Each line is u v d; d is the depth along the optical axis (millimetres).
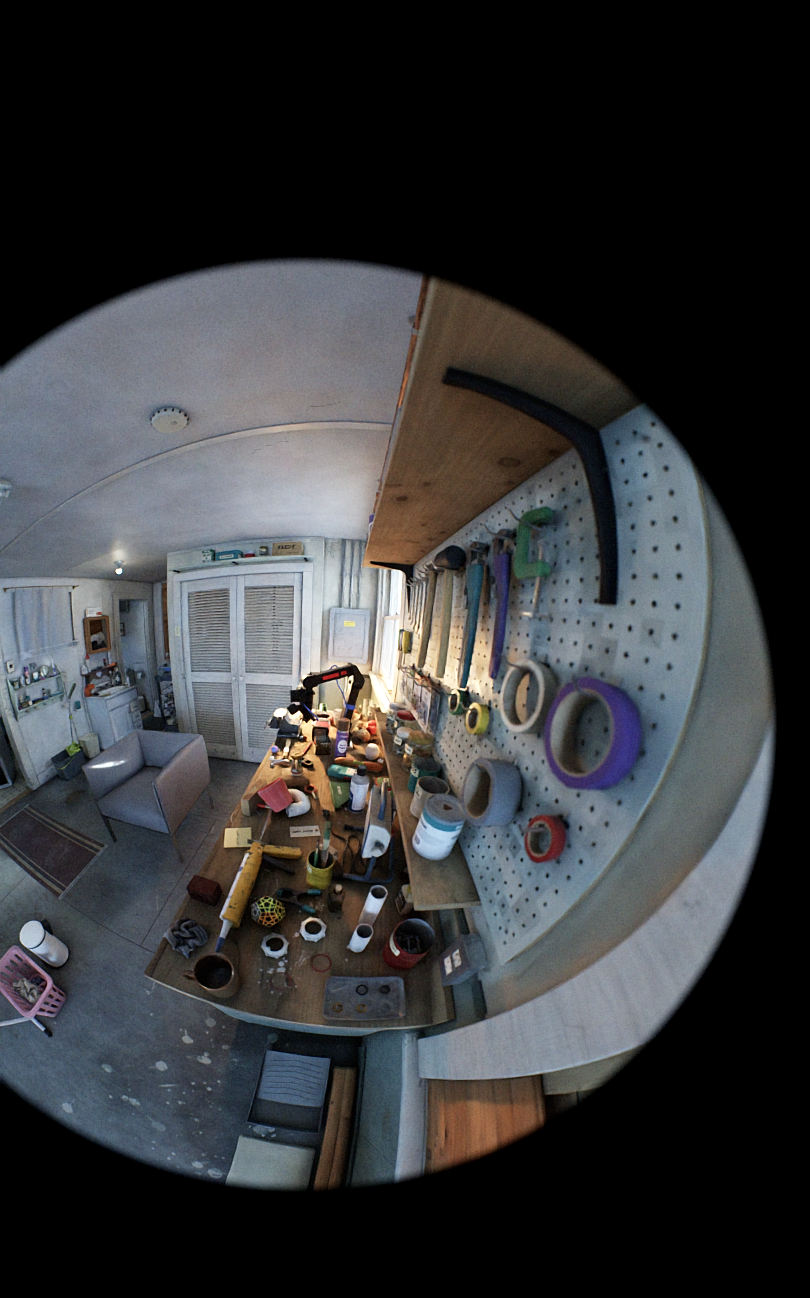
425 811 432
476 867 361
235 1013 551
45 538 1019
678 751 74
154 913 1203
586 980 79
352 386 358
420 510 414
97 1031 445
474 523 387
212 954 376
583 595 167
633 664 115
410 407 139
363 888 641
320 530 1836
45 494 584
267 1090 381
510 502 252
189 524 1537
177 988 343
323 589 2264
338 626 2288
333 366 283
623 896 95
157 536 1665
